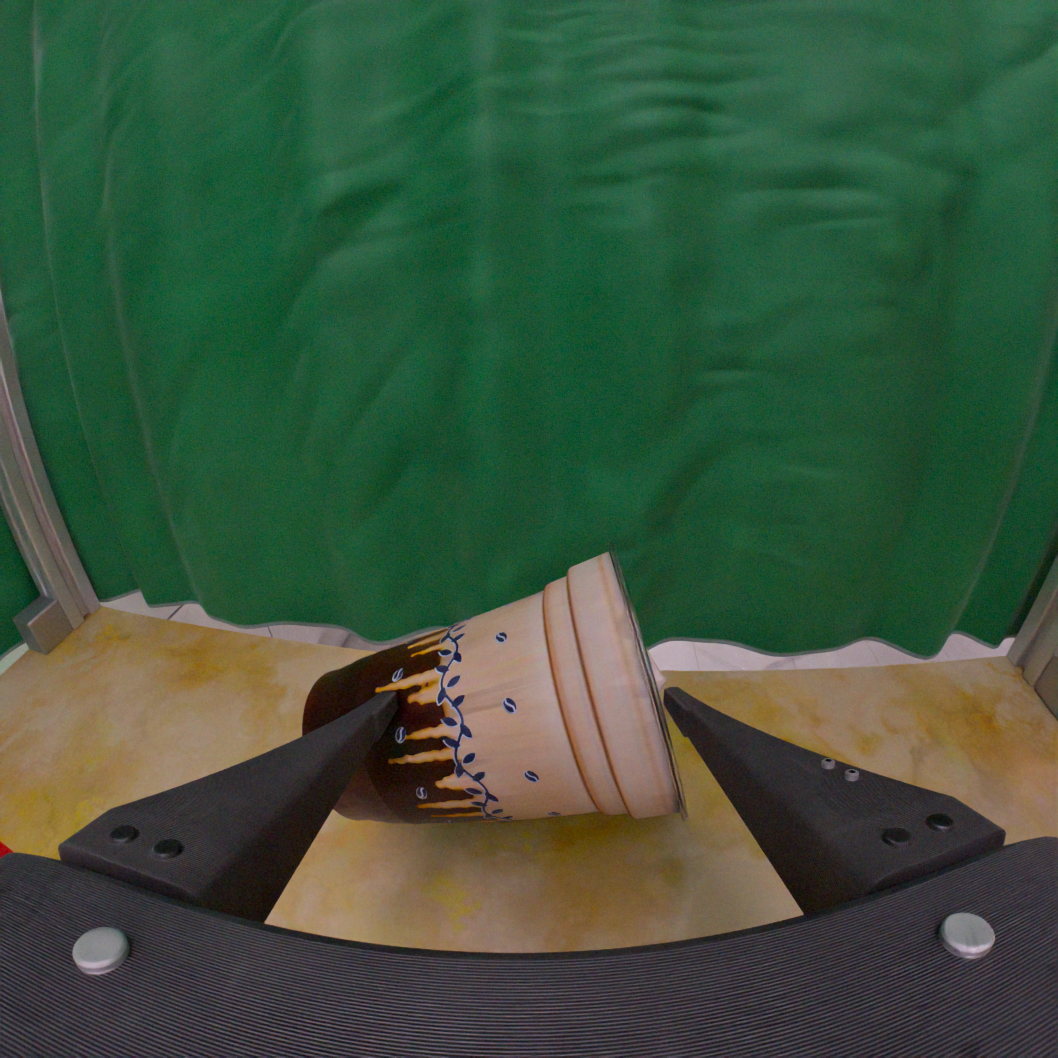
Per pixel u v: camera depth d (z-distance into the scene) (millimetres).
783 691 284
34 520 283
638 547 280
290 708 278
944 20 116
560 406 257
